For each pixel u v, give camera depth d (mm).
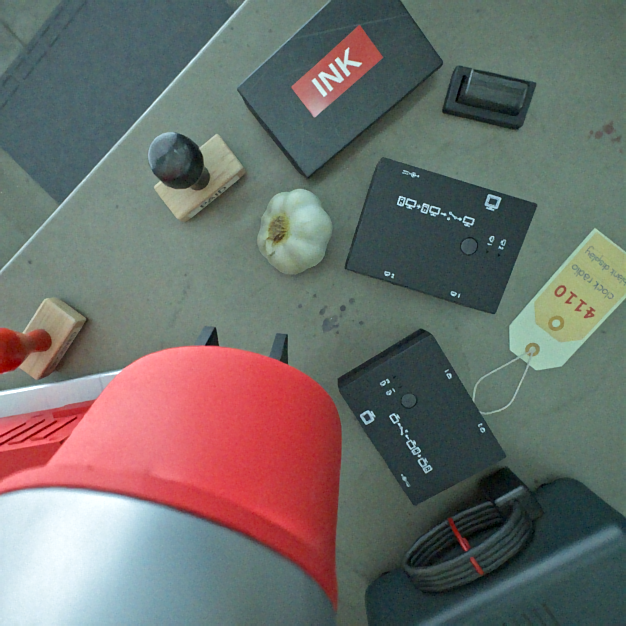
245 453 84
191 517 60
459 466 244
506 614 215
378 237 227
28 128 1150
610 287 248
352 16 220
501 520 248
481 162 243
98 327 273
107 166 257
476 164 243
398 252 227
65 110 1136
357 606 294
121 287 268
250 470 81
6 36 1123
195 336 270
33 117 1145
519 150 240
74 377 277
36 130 1150
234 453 83
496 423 266
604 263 246
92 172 258
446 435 241
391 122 242
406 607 243
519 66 234
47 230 265
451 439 241
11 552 55
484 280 227
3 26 1120
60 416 243
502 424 266
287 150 232
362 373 243
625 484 267
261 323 266
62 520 57
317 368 268
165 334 271
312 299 261
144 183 257
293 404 100
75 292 271
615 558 207
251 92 229
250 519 64
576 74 233
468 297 229
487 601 219
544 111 236
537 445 267
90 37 1103
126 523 57
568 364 258
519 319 254
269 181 252
